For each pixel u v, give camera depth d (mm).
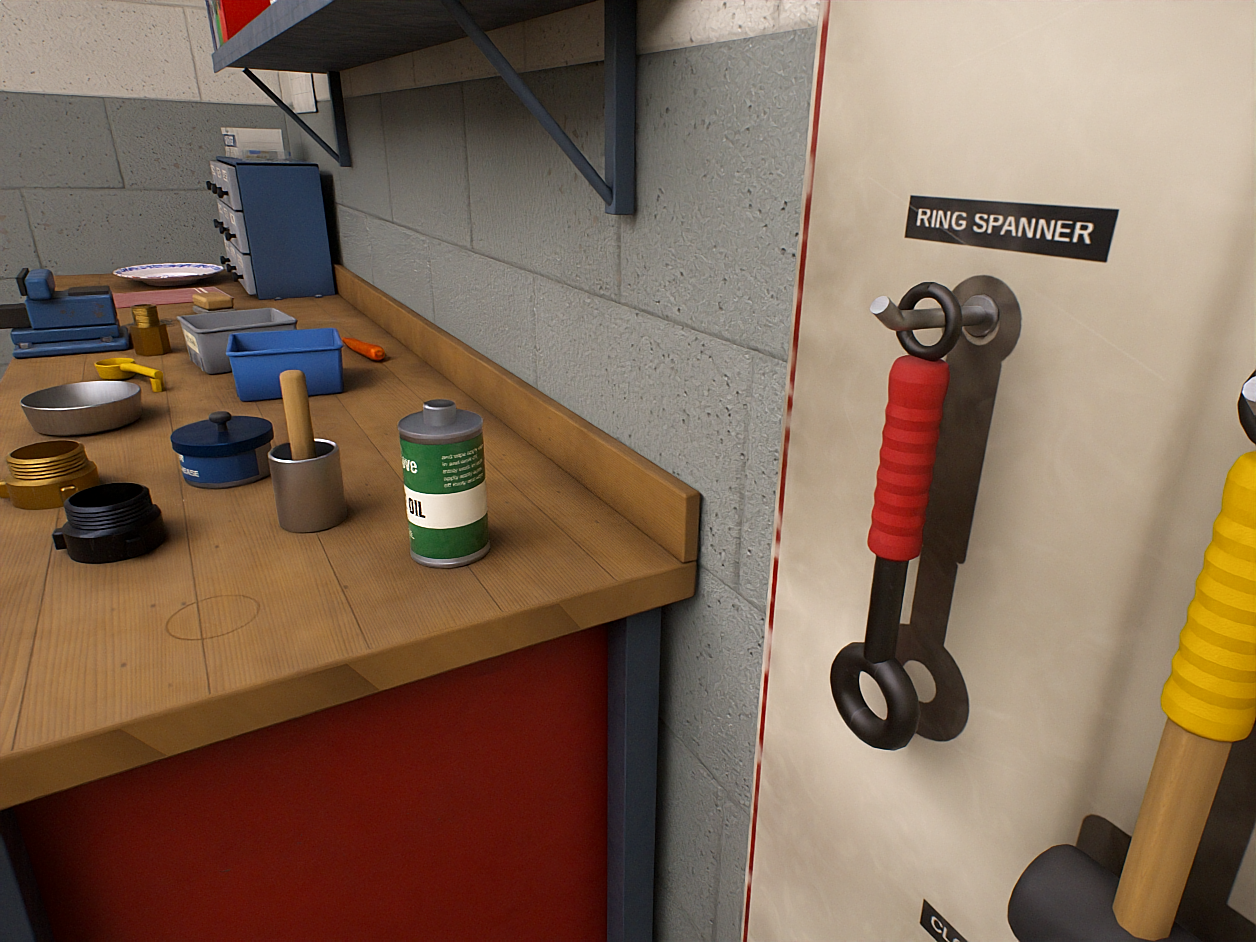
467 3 768
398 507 853
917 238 453
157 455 981
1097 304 373
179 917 690
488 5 776
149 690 570
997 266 414
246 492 884
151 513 765
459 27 935
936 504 474
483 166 1069
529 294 1010
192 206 2292
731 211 630
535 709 811
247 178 1815
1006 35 390
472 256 1172
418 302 1462
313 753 702
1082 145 368
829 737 600
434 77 1176
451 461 697
